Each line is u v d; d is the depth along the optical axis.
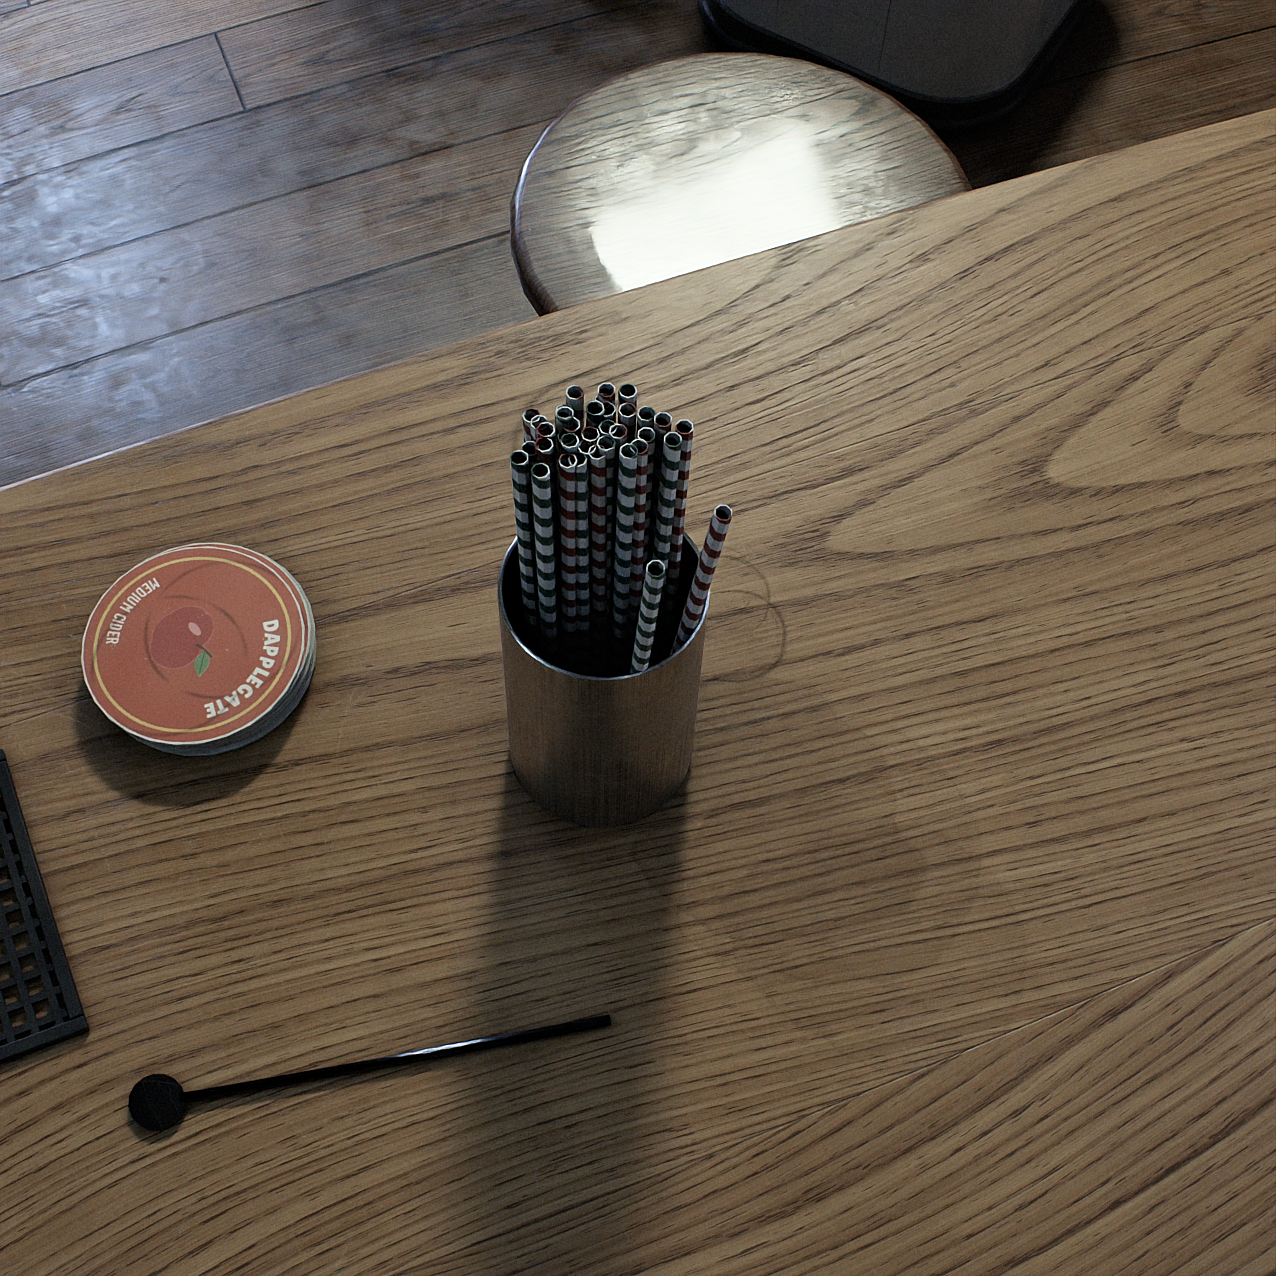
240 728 0.747
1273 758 0.764
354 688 0.774
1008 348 0.866
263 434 0.836
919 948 0.723
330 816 0.746
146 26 2.472
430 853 0.739
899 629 0.792
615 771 0.700
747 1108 0.691
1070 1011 0.710
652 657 0.710
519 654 0.649
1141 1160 0.682
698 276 0.884
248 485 0.822
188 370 2.184
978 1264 0.663
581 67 2.436
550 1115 0.689
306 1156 0.679
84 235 2.286
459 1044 0.697
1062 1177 0.679
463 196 2.321
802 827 0.747
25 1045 0.693
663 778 0.725
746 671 0.781
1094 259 0.894
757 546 0.811
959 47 2.261
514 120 2.387
